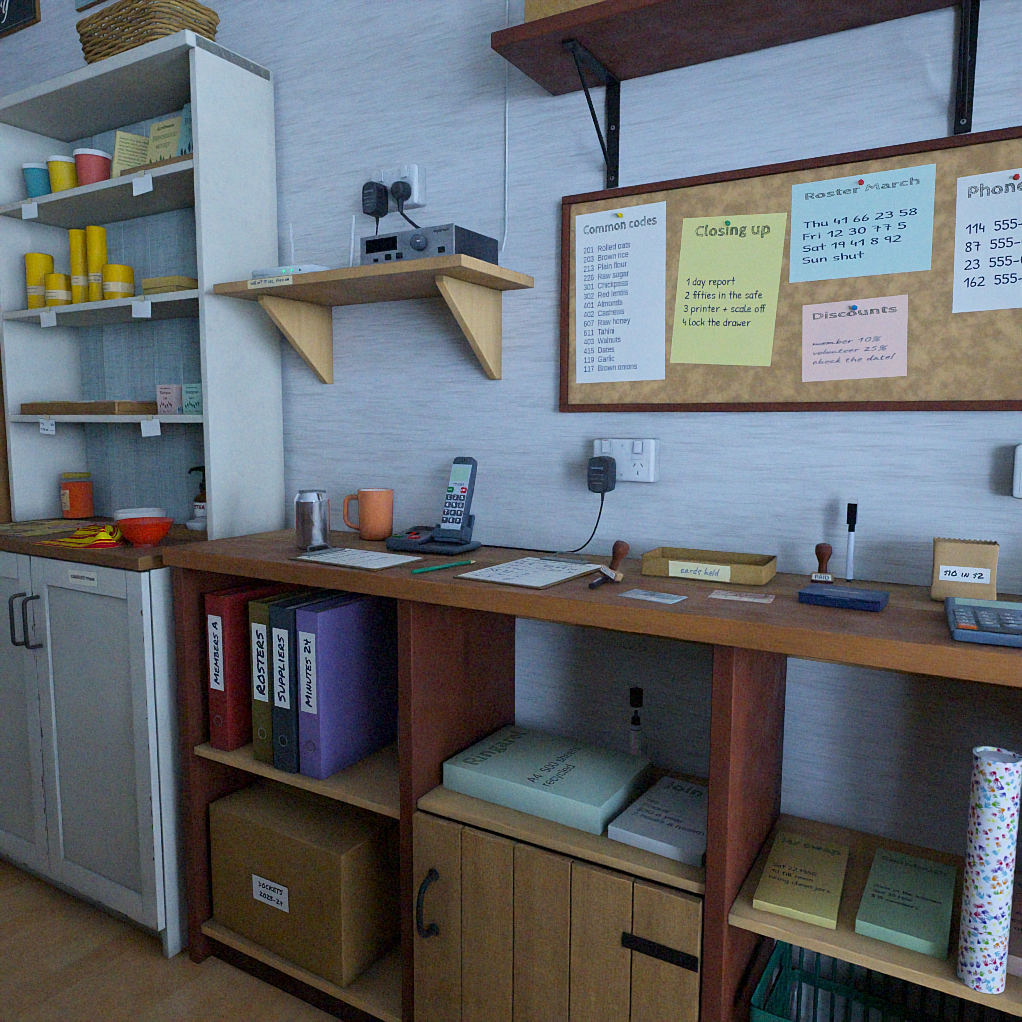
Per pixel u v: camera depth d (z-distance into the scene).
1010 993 0.932
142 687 1.615
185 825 1.652
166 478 2.097
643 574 1.308
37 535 1.864
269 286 1.537
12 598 1.776
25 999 1.573
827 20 1.184
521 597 1.166
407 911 1.363
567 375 1.494
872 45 1.205
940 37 1.160
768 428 1.335
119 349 2.145
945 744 1.245
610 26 1.205
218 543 1.628
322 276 1.468
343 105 1.718
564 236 1.466
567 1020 1.211
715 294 1.343
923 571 1.238
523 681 1.626
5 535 1.870
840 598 1.070
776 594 1.168
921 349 1.198
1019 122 1.123
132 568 1.586
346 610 1.508
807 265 1.266
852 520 1.240
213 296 1.686
